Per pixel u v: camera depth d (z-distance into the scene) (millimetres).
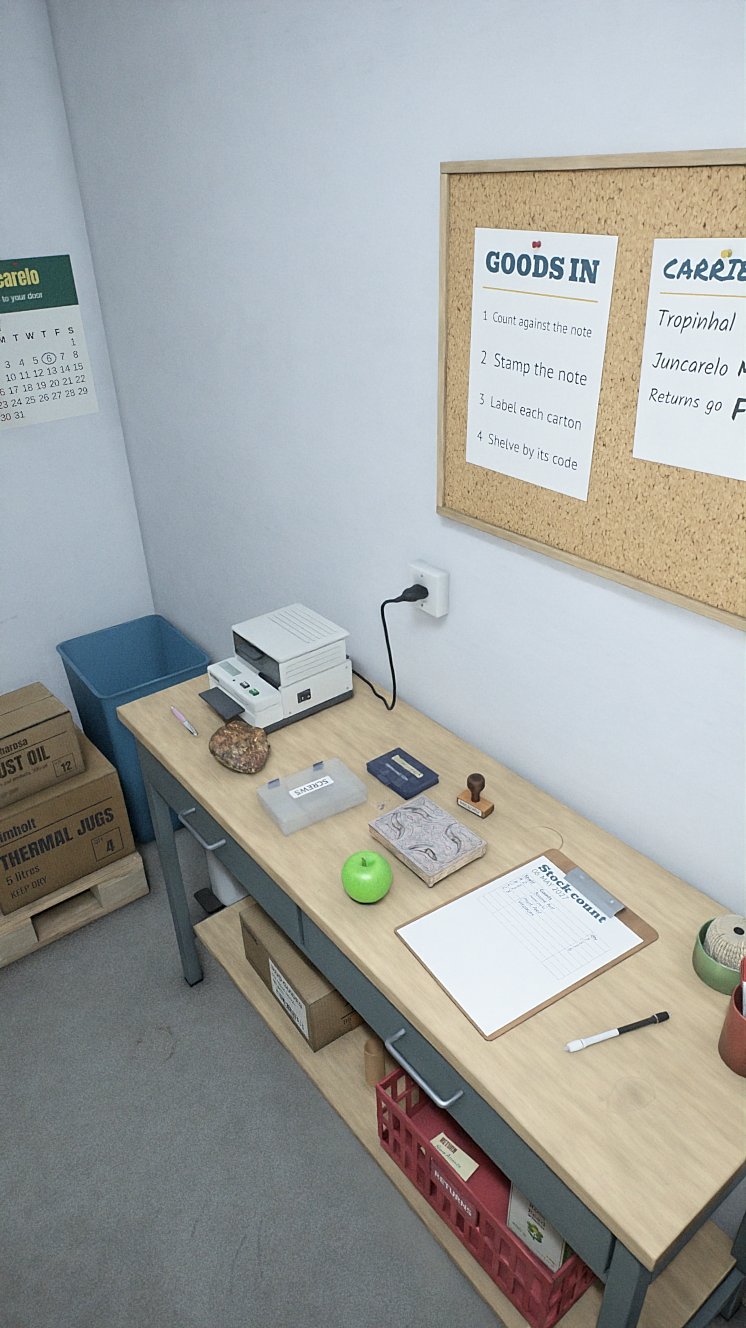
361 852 1300
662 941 1217
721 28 886
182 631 2734
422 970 1188
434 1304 1583
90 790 2284
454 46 1156
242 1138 1869
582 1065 1055
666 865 1359
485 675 1565
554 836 1414
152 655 2866
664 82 950
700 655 1171
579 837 1410
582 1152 963
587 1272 1397
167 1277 1638
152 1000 2191
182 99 1719
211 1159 1831
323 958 1372
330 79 1366
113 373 2474
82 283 2338
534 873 1337
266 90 1501
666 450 1085
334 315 1562
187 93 1697
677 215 973
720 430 1018
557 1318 1376
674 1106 1005
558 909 1271
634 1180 934
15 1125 1914
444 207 1237
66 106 2139
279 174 1551
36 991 2228
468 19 1124
